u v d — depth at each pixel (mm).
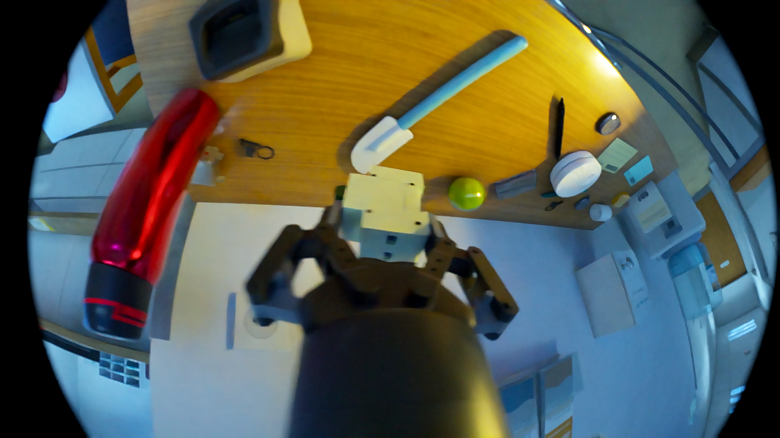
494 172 398
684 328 851
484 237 522
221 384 232
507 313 113
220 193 334
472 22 178
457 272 160
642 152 365
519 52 206
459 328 73
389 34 185
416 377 53
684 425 452
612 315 454
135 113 671
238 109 221
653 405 450
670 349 655
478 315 118
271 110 235
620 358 497
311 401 51
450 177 398
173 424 169
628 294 421
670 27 487
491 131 314
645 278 807
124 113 632
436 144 328
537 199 497
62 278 290
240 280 313
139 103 643
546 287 517
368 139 293
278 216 385
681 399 530
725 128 658
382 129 281
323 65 203
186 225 311
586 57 200
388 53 204
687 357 725
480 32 187
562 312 498
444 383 53
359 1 152
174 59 138
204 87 181
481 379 59
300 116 253
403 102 261
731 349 1005
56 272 275
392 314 69
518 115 290
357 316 70
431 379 53
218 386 229
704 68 493
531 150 355
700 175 1959
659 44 616
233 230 344
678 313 880
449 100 264
